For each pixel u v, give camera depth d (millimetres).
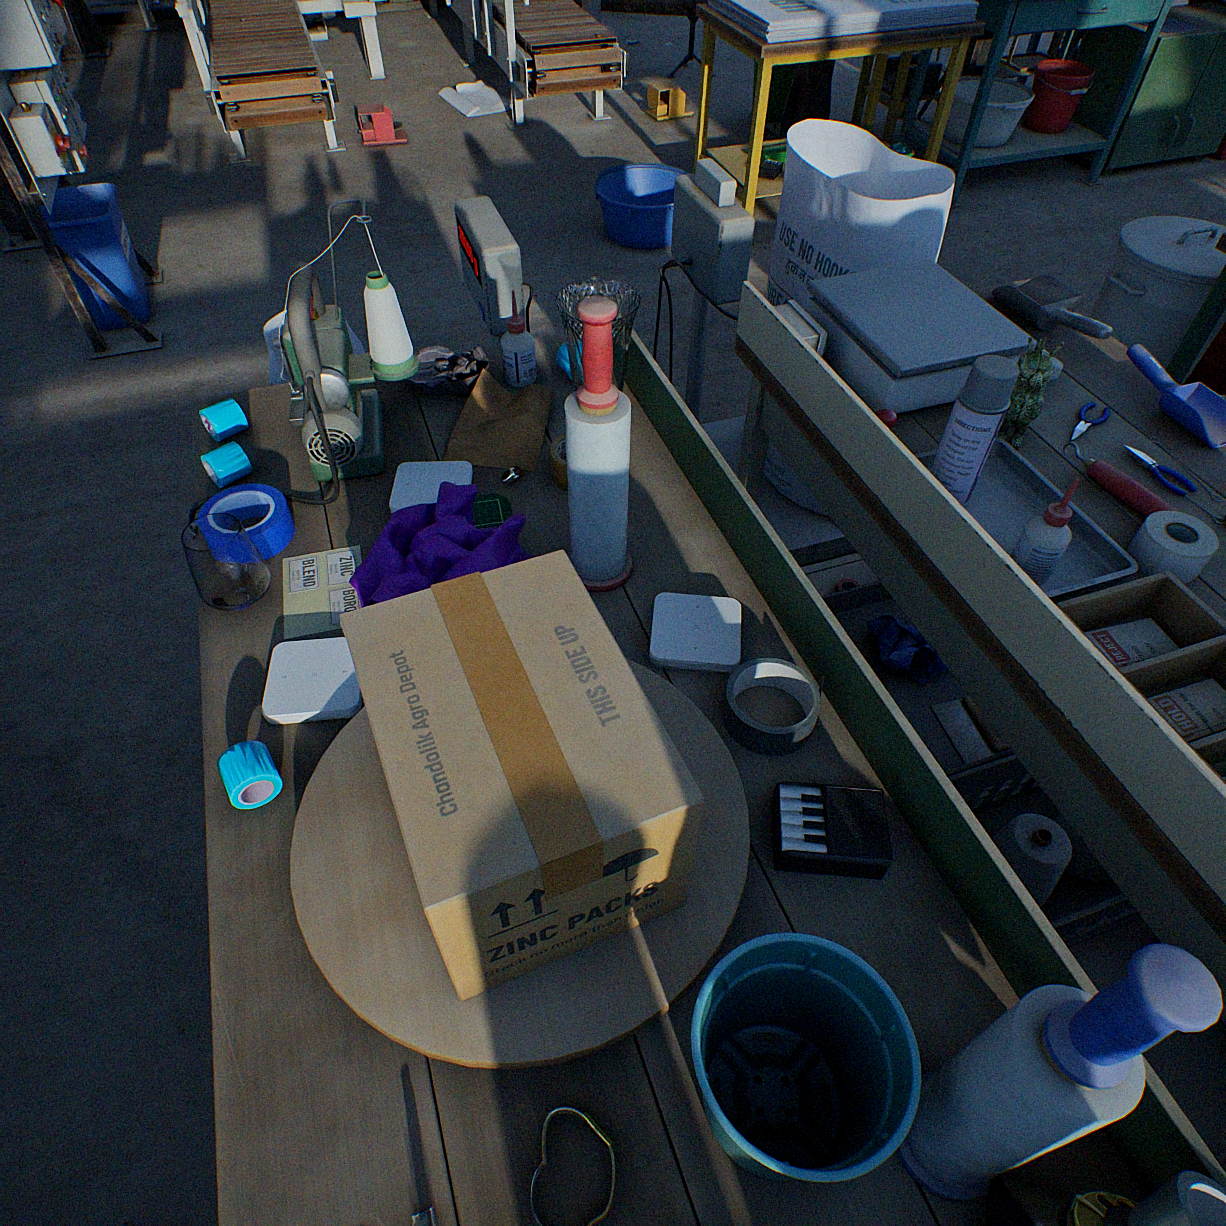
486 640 743
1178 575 1121
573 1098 722
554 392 1429
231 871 857
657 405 1321
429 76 5199
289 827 890
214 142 4456
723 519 1177
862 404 1239
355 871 808
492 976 716
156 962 1632
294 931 817
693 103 4901
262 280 3454
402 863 814
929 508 1137
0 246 3637
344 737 910
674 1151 699
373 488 1259
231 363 3040
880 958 803
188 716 2016
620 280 3471
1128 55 3920
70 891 1726
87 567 2347
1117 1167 691
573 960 754
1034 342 1341
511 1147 698
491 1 4455
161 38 5700
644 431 1357
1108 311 2636
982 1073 553
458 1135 704
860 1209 671
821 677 1006
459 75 5215
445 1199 674
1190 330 2302
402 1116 713
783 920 827
